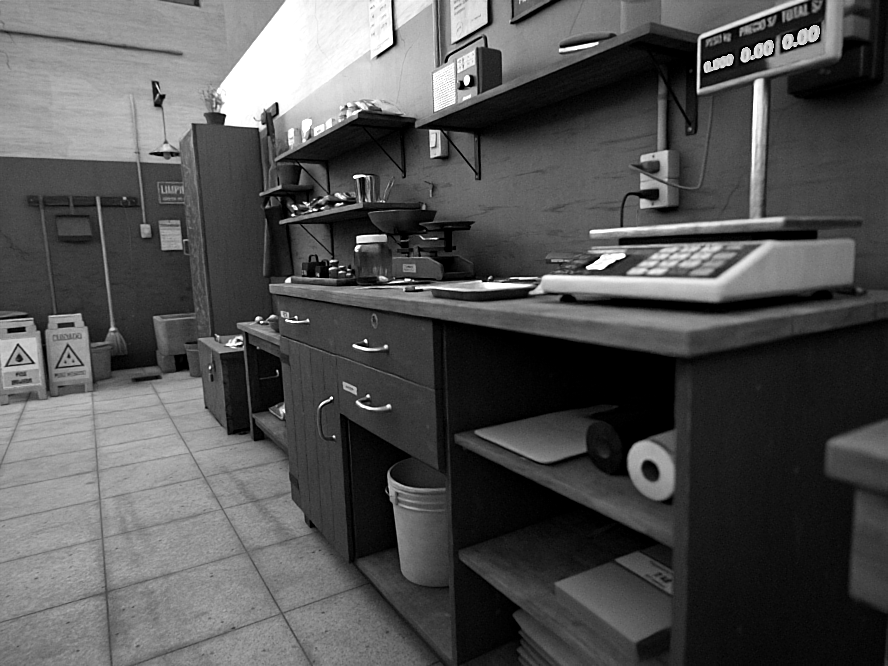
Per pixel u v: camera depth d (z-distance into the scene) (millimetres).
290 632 1508
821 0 872
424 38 2155
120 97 5068
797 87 1022
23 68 4704
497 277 1915
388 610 1586
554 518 1298
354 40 2662
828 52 873
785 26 919
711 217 1254
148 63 5151
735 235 824
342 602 1630
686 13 1254
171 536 2057
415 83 2243
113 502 2367
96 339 5155
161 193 5301
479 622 1225
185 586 1739
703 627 722
